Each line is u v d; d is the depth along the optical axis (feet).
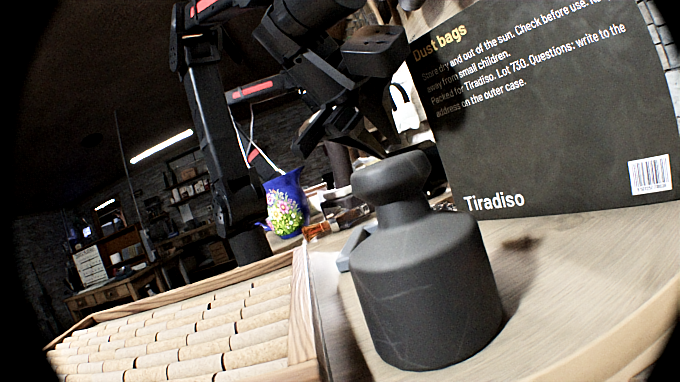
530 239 0.742
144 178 17.077
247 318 0.726
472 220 0.470
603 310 0.347
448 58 0.953
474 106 0.941
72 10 3.105
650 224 0.460
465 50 0.889
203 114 1.448
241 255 1.538
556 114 0.718
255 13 7.034
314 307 0.717
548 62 0.682
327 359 0.533
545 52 0.678
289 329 0.573
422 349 0.420
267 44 0.939
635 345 0.208
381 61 0.797
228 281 1.260
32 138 5.695
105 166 12.947
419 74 1.078
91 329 0.917
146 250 8.299
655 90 0.441
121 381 0.478
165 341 0.677
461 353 0.410
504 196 0.953
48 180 9.445
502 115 0.868
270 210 2.095
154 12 4.908
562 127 0.715
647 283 0.322
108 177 15.144
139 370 0.512
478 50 0.851
